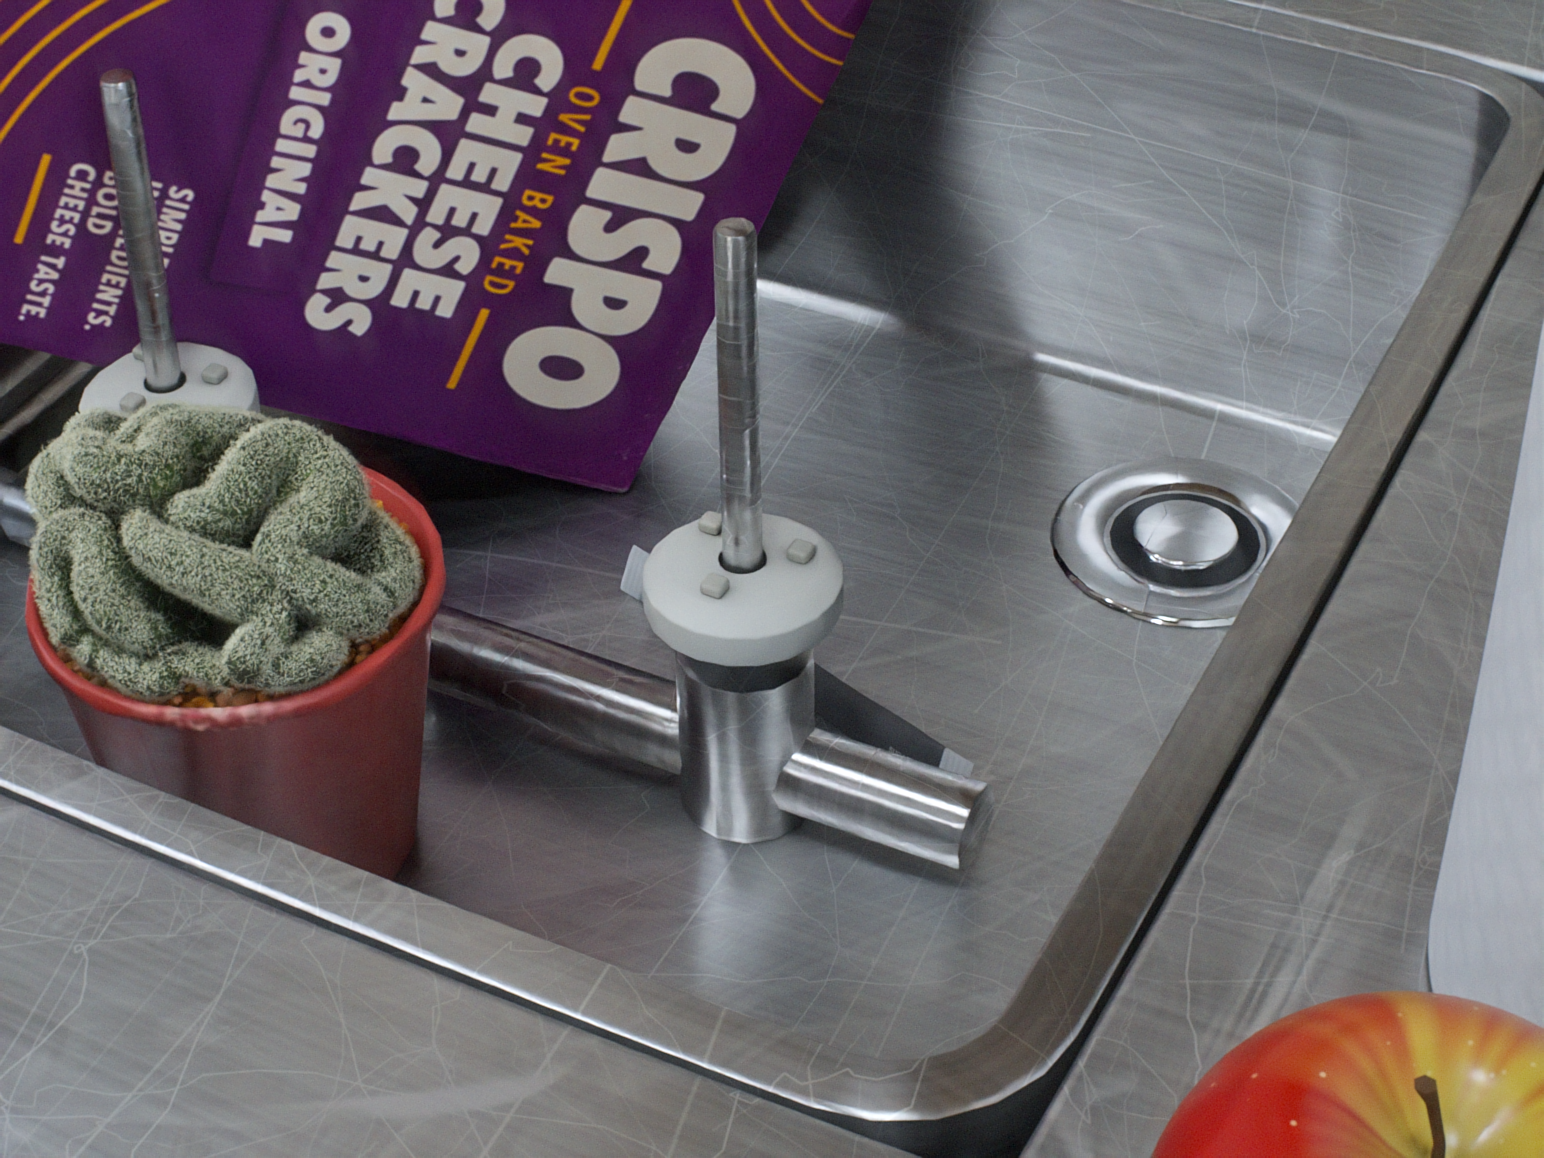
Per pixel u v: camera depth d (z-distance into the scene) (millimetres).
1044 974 424
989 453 721
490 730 640
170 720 534
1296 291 703
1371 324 698
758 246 779
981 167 727
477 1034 416
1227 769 461
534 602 676
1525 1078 334
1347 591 495
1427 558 502
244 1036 416
